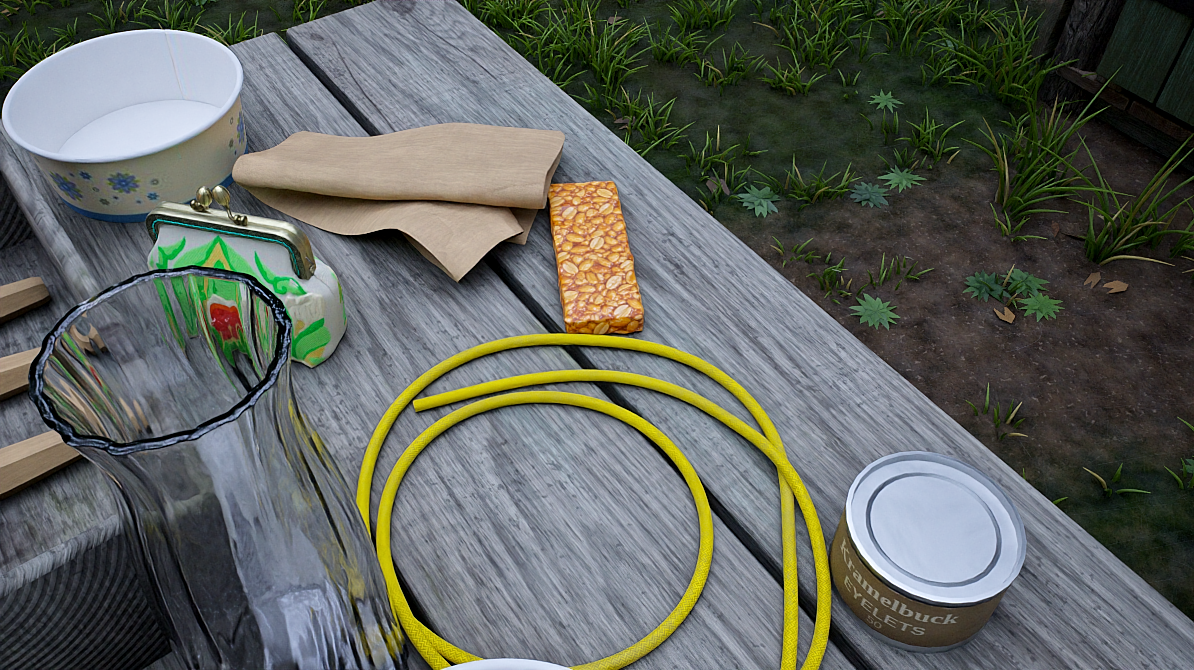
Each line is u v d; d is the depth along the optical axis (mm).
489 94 707
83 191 591
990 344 1544
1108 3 1787
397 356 538
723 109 1964
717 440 502
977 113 1957
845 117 1947
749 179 1818
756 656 424
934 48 2116
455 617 436
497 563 454
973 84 2025
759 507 475
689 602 434
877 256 1679
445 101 701
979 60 2035
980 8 2229
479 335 549
